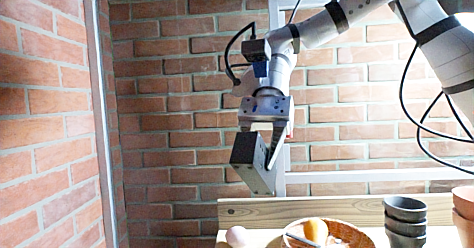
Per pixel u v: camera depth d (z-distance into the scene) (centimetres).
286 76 51.6
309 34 55.2
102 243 85.0
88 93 81.8
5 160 53.1
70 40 74.6
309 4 76.6
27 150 58.6
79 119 76.5
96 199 83.4
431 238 69.5
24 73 58.5
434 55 49.4
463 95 47.7
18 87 57.1
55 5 69.1
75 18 77.3
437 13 51.7
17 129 56.0
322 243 62.8
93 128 83.1
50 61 66.7
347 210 76.8
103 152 84.4
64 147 70.0
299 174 80.8
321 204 77.2
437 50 48.8
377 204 76.1
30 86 60.3
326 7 54.6
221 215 79.6
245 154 35.8
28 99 59.5
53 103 66.7
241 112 46.9
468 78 45.6
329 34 55.1
